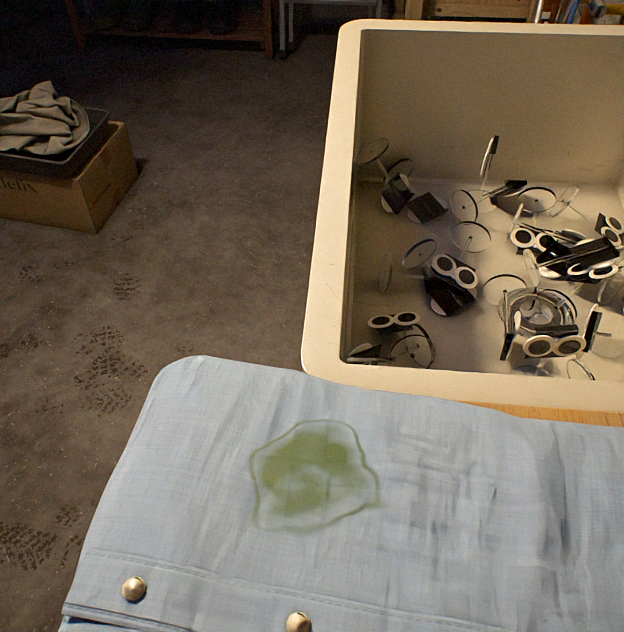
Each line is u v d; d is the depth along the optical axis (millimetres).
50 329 1632
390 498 339
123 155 1953
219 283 1745
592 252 792
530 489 336
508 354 719
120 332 1624
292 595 303
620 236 868
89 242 1860
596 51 811
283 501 333
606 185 953
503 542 323
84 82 2499
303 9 2773
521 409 409
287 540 325
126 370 1542
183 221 1926
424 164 950
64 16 2902
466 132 907
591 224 899
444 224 901
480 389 431
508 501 337
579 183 954
